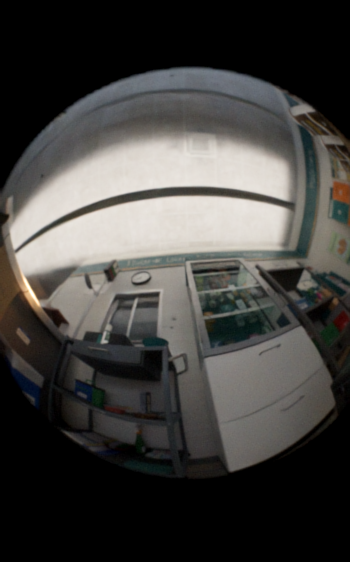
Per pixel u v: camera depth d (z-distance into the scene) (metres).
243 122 1.164
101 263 2.290
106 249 2.470
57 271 2.168
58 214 1.694
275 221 2.589
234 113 1.010
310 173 1.417
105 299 1.402
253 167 1.861
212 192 1.917
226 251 2.568
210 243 2.752
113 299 1.423
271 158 1.686
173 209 2.268
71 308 1.191
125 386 0.594
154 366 0.598
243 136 1.419
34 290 2.540
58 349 0.502
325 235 1.675
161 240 2.577
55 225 1.567
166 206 2.217
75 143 0.822
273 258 2.300
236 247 2.818
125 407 0.376
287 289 1.385
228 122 1.209
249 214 2.466
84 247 2.324
